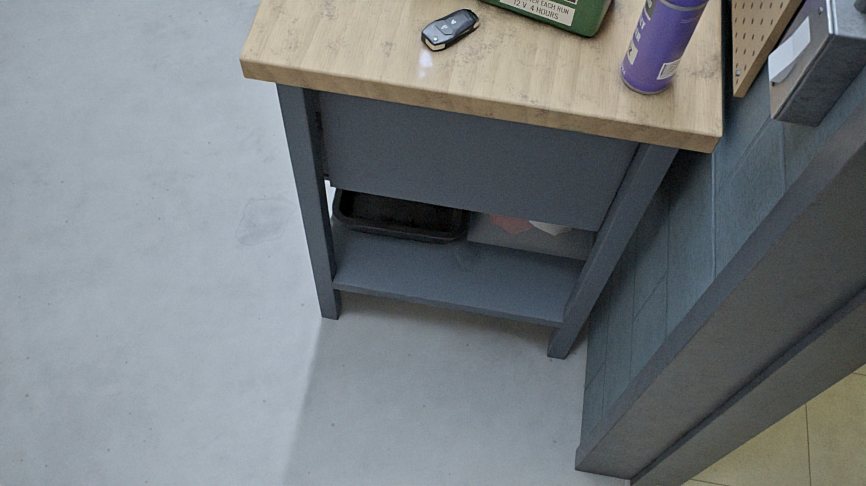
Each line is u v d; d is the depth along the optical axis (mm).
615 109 1007
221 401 1723
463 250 1696
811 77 709
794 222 763
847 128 683
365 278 1656
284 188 1987
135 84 2123
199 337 1791
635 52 979
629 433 1406
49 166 1990
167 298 1833
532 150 1211
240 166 2012
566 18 1041
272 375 1755
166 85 2125
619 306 1543
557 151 1203
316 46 1037
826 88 717
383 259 1678
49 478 1633
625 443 1460
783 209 793
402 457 1681
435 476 1665
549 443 1708
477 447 1697
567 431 1722
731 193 987
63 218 1922
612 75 1034
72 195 1953
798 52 719
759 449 1719
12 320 1793
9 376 1731
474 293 1649
